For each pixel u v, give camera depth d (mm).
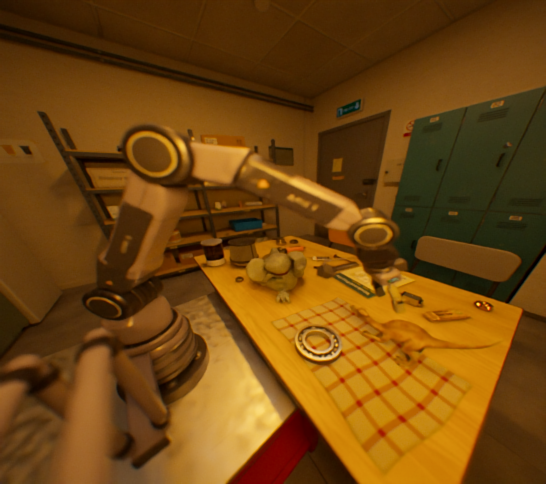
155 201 237
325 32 1458
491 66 1333
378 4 1239
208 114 2003
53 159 1526
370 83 1969
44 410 411
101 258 290
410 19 1363
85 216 1757
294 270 618
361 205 2495
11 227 1417
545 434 699
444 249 990
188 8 1221
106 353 144
